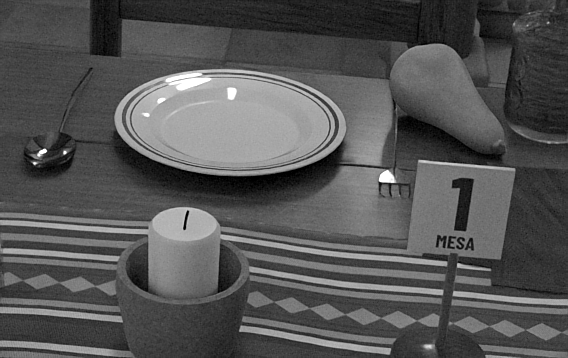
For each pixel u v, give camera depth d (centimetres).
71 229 90.5
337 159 102.3
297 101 108.0
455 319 83.8
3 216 91.5
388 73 268.7
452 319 83.8
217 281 77.1
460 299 85.8
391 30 146.1
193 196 95.8
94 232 90.3
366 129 107.2
